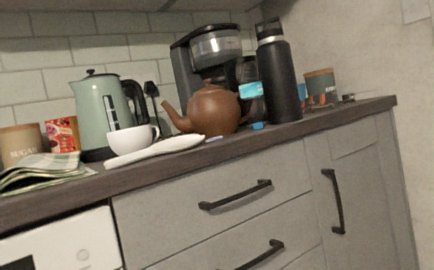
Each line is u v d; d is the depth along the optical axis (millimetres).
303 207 807
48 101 1029
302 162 815
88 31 1110
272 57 793
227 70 928
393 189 1044
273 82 801
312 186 833
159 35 1257
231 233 682
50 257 486
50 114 1029
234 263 681
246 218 706
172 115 784
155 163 576
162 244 595
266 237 734
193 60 1091
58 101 1044
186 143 696
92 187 514
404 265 1053
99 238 526
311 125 813
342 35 1250
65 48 1065
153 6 1193
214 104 753
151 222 585
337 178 906
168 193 607
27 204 463
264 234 732
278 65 793
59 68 1052
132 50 1192
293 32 1441
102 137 810
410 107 1099
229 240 678
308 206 818
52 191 483
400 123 1137
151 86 1192
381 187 1025
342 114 887
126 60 1178
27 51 1003
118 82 864
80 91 822
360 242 946
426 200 1117
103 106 817
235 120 780
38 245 478
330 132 885
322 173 848
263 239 729
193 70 1147
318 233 832
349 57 1245
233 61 907
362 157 978
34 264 473
